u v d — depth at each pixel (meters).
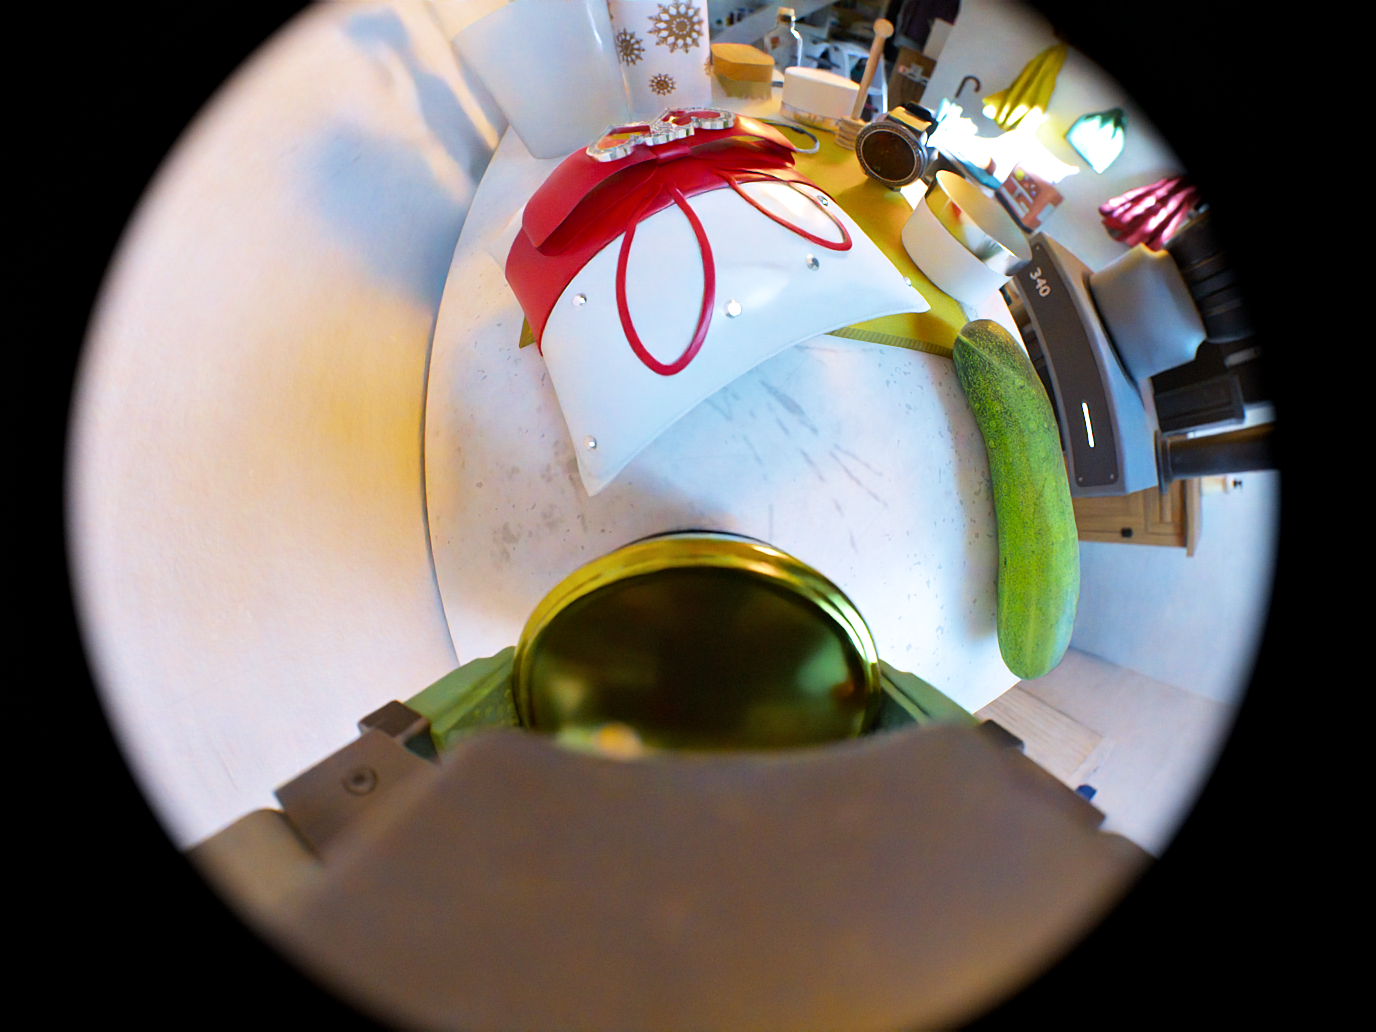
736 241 0.059
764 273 0.062
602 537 0.113
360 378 0.097
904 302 0.073
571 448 0.116
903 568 0.100
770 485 0.108
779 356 0.109
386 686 0.085
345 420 0.089
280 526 0.052
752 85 0.103
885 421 0.103
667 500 0.111
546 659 0.054
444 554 0.122
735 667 0.051
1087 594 0.489
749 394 0.110
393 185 0.076
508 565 0.117
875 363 0.104
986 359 0.071
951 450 0.099
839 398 0.106
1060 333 0.114
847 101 0.074
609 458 0.083
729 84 0.106
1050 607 0.052
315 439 0.072
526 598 0.116
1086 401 0.103
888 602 0.100
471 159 0.140
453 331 0.129
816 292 0.066
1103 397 0.081
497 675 0.056
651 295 0.064
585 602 0.054
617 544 0.113
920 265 0.095
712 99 0.124
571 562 0.114
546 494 0.117
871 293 0.069
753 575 0.051
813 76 0.065
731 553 0.053
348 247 0.066
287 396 0.055
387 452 0.118
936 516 0.099
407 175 0.082
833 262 0.062
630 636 0.053
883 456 0.103
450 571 0.121
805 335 0.079
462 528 0.121
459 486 0.122
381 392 0.112
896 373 0.103
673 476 0.111
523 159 0.138
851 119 0.080
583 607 0.054
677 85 0.096
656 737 0.051
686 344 0.069
